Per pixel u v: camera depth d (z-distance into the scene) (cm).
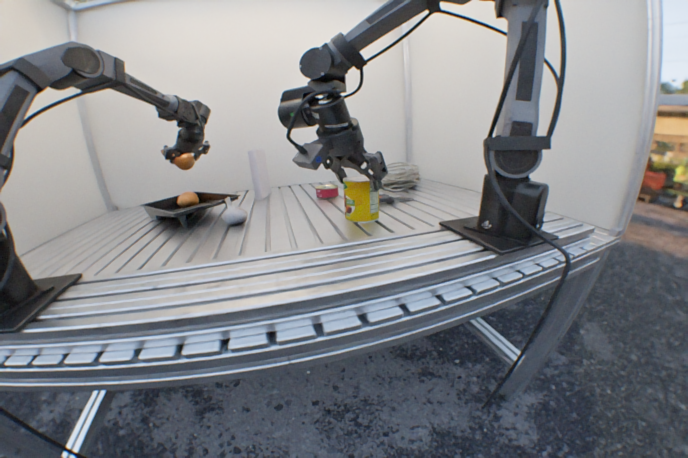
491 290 27.0
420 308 24.2
